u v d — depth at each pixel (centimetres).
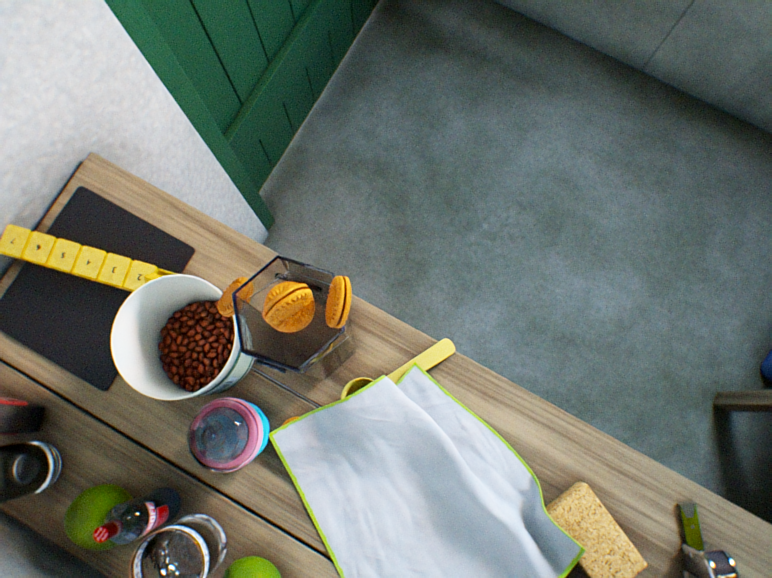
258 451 61.2
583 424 68.8
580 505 64.3
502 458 68.0
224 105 119.5
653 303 155.5
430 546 66.2
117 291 72.2
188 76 103.2
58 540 66.9
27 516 67.4
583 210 160.7
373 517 66.8
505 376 152.1
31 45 61.6
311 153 164.6
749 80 151.7
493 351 153.4
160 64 83.1
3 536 64.9
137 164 89.0
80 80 70.2
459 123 166.0
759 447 148.2
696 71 158.1
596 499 64.5
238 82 119.9
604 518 64.1
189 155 101.6
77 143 75.0
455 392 69.7
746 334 153.7
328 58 157.2
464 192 162.0
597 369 152.3
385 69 169.5
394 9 173.3
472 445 68.2
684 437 148.8
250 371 70.4
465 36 171.3
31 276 72.6
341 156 164.4
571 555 63.6
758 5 131.7
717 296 155.8
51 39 63.5
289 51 129.0
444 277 157.4
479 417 69.1
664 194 161.4
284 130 154.1
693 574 63.6
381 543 66.3
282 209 161.5
